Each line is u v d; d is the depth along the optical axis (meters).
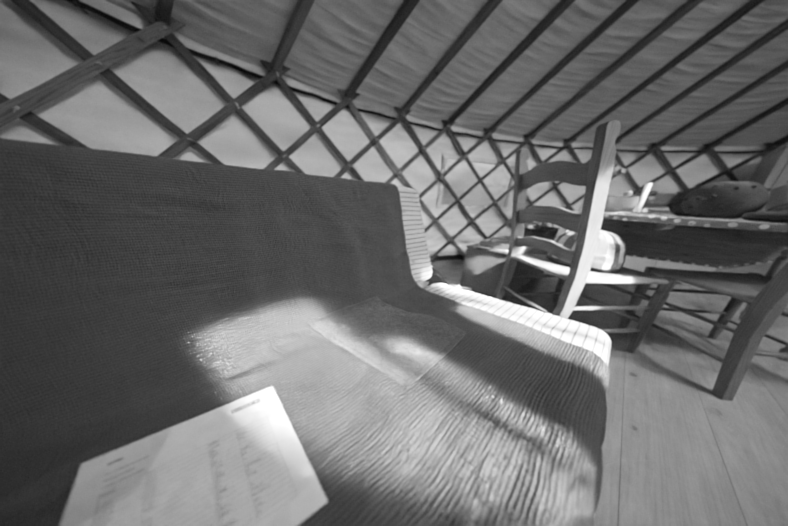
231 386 0.391
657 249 1.649
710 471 0.577
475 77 1.540
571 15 1.206
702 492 0.532
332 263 0.650
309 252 0.606
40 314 0.329
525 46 1.327
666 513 0.492
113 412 0.335
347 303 0.674
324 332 0.550
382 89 1.540
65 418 0.318
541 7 1.161
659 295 0.934
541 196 2.483
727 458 0.609
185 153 1.113
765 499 0.525
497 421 0.351
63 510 0.233
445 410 0.365
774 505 0.515
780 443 0.657
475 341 0.543
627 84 1.675
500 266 1.371
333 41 1.164
